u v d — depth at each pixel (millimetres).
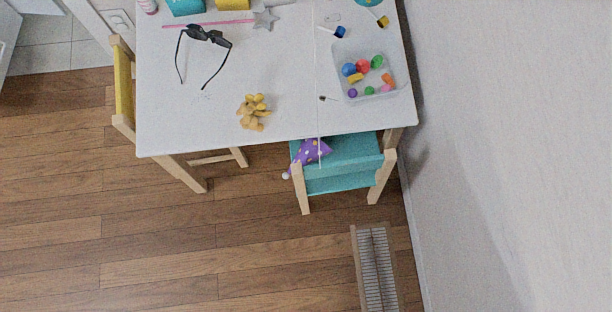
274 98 1206
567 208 601
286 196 1636
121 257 1580
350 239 1585
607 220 523
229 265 1565
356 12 1283
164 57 1249
